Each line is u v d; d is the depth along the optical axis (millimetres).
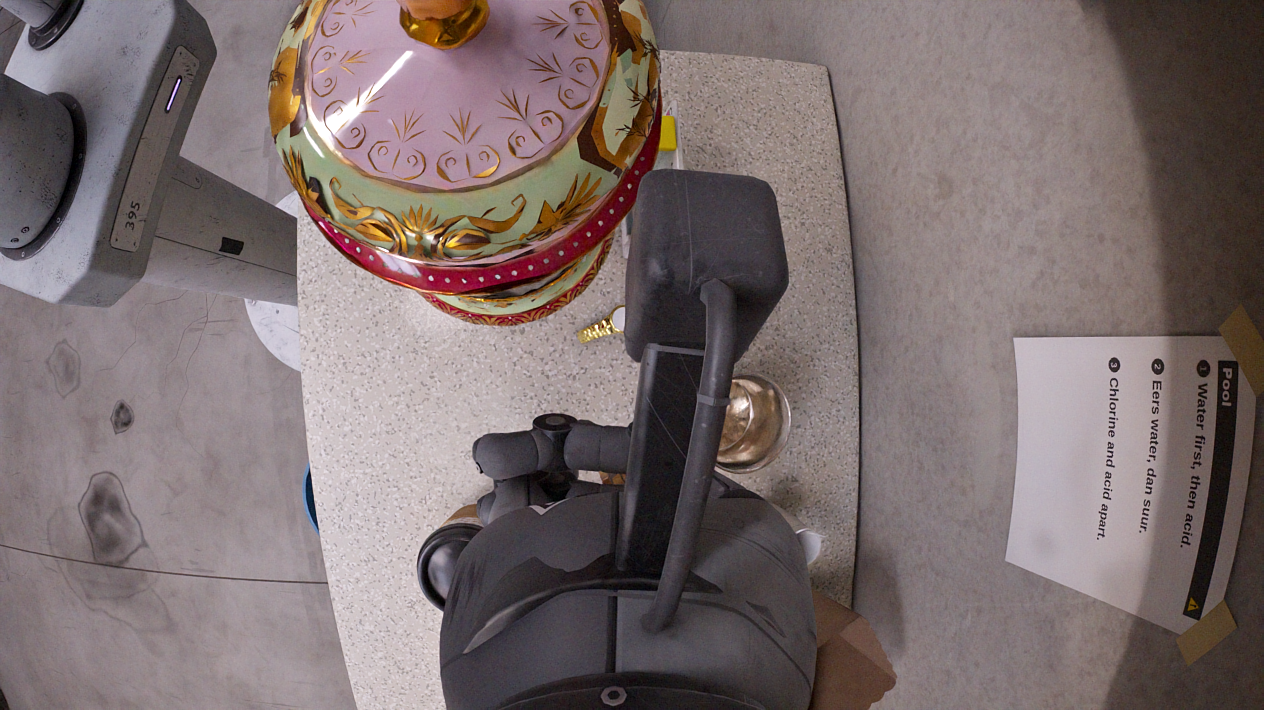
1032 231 258
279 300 867
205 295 1154
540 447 147
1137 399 189
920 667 362
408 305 409
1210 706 104
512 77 115
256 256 682
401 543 412
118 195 325
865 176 434
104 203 313
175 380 1148
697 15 830
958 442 339
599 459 149
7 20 973
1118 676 175
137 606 1134
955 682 316
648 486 76
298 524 1196
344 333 403
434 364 412
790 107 441
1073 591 223
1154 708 143
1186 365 158
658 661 69
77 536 1105
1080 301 227
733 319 52
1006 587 280
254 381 1176
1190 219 149
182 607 1154
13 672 1038
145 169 348
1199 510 145
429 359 412
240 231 621
